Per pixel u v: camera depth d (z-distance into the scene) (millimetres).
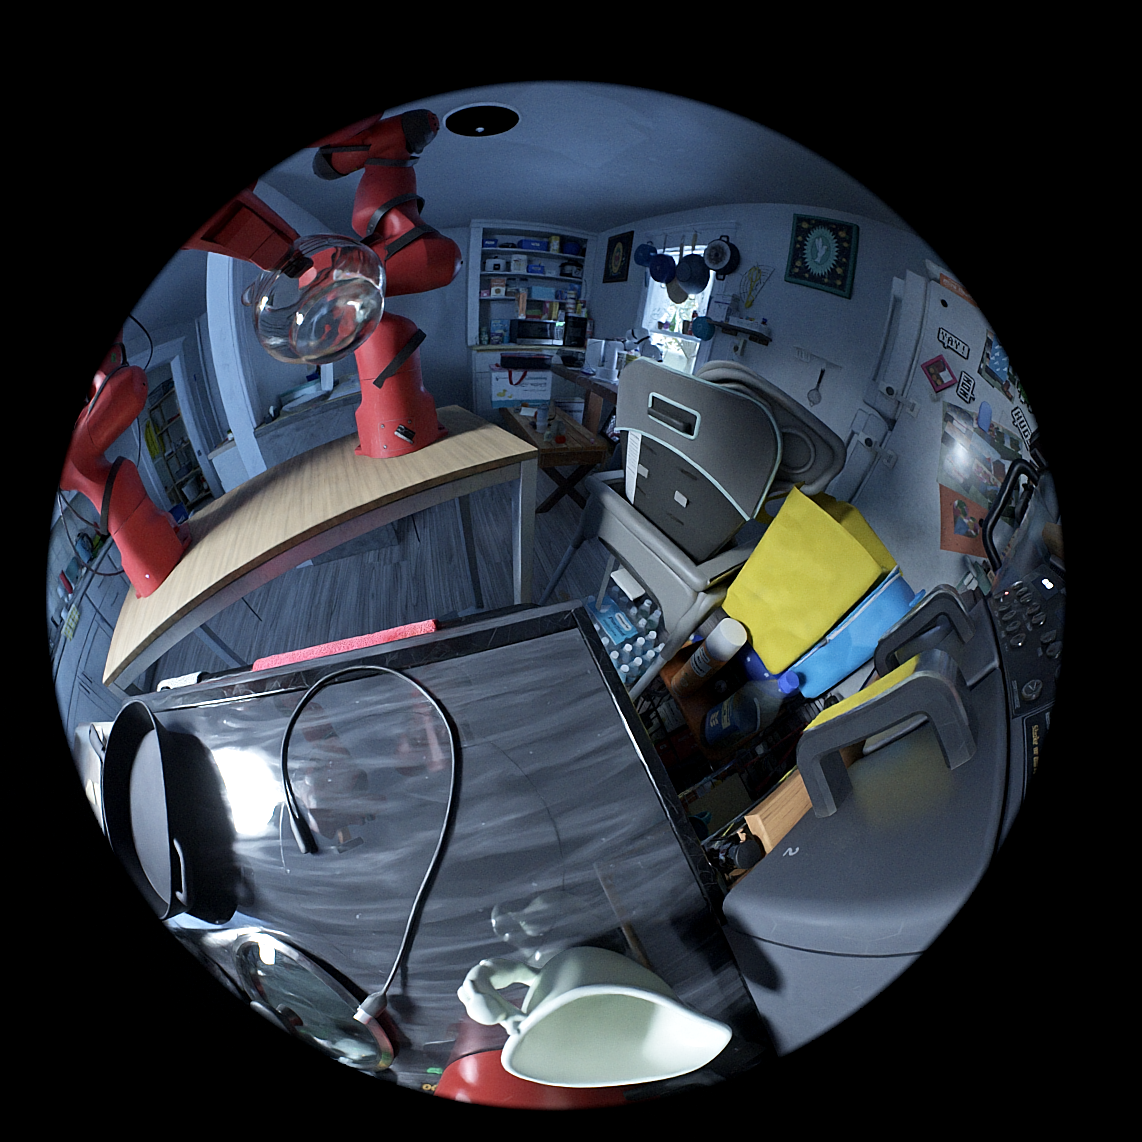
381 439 416
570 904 131
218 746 141
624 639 1125
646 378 448
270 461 953
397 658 237
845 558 336
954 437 175
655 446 527
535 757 200
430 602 1409
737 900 93
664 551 558
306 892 95
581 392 3092
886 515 439
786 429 351
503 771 191
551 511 1982
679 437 456
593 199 949
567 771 195
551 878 143
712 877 137
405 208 149
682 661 737
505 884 138
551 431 1645
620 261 1700
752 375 323
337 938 77
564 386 2976
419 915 112
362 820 149
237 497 366
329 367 901
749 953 64
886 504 431
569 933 116
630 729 217
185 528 289
